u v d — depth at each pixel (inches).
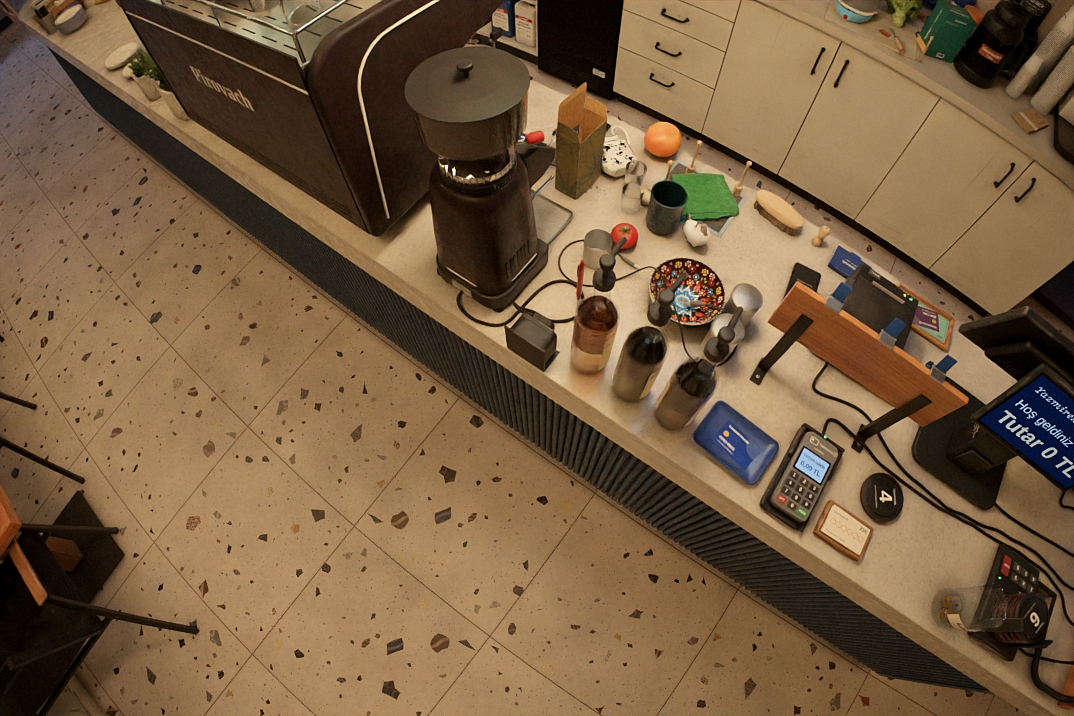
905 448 38.11
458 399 77.63
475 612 65.89
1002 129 55.45
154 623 56.13
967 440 34.90
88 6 71.30
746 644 63.62
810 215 91.53
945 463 36.79
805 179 86.77
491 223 34.37
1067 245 59.75
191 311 84.03
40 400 77.22
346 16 29.54
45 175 100.98
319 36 28.70
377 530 70.06
